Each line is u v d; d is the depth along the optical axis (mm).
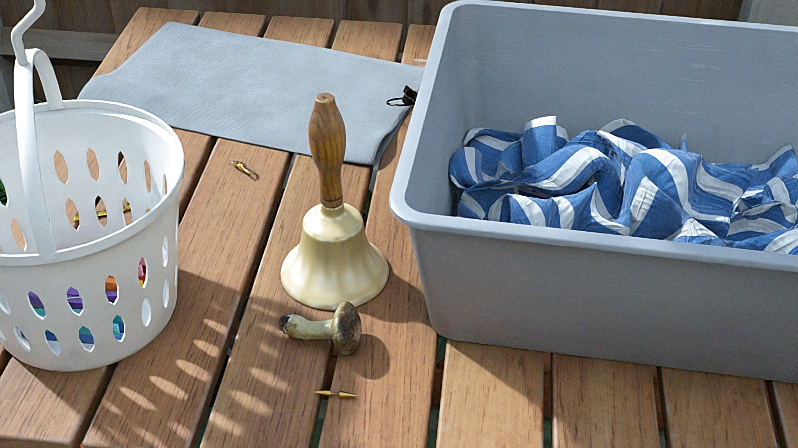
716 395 662
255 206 813
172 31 1034
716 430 639
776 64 802
